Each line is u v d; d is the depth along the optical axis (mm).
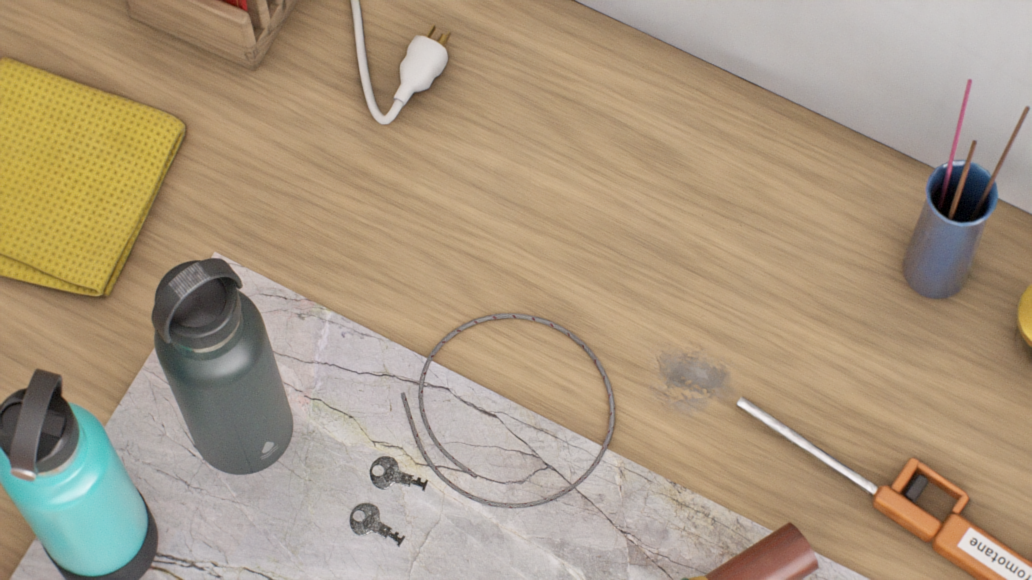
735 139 1787
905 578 1657
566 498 1680
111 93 1810
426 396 1710
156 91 1810
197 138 1795
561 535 1669
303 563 1665
